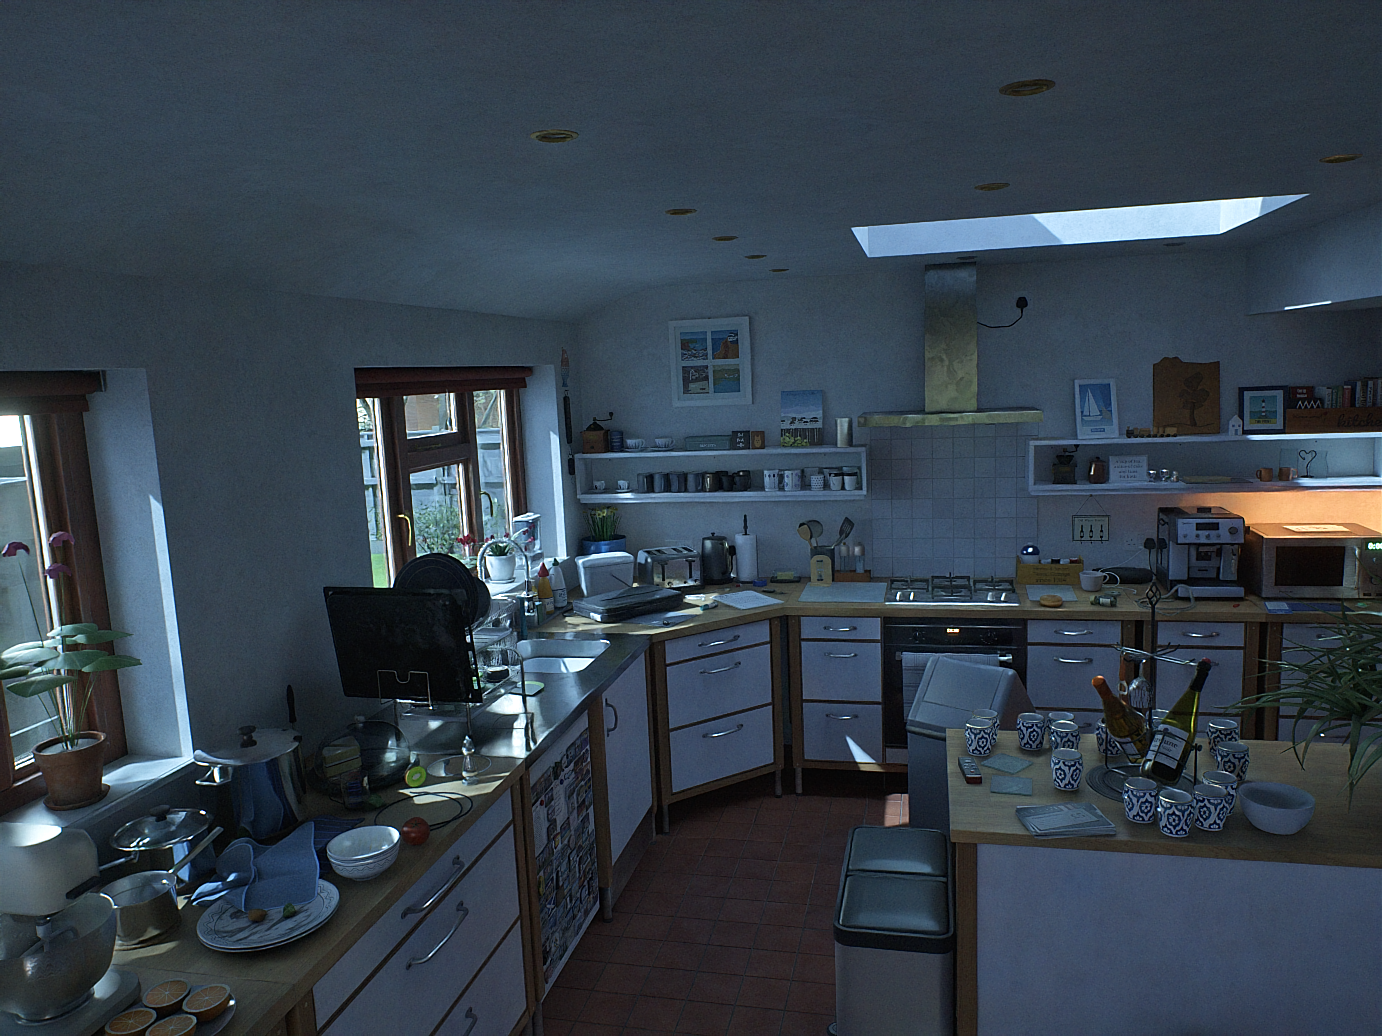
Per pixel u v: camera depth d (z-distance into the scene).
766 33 1.308
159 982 1.818
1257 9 1.297
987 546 4.858
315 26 1.212
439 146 1.855
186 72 1.365
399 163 1.983
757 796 4.629
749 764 4.482
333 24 1.208
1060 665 4.254
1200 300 4.489
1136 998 2.266
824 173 2.275
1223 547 4.315
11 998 1.597
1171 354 4.550
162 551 2.386
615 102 1.607
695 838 4.239
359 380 3.377
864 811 4.431
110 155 1.758
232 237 2.356
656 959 3.376
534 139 1.822
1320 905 2.145
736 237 3.291
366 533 3.221
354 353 3.161
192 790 2.456
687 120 1.742
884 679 4.432
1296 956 2.173
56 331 2.083
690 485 4.960
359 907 2.050
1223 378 4.517
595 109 1.644
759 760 4.511
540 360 4.670
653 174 2.202
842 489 4.819
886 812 4.407
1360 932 2.135
